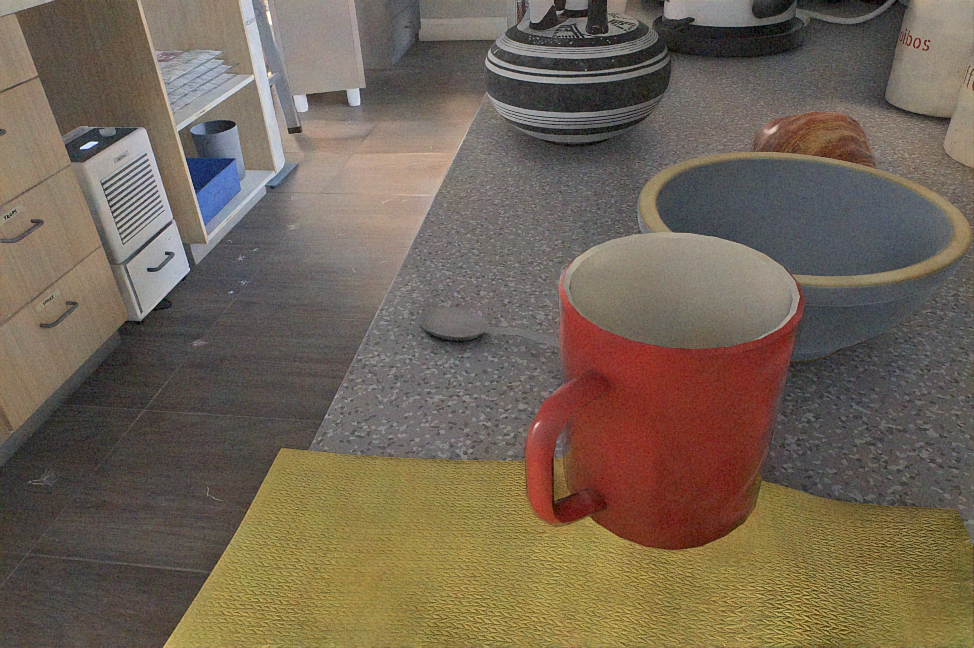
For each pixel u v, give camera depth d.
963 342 0.376
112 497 1.551
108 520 1.497
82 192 1.881
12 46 1.551
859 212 0.400
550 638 0.247
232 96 2.685
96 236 1.835
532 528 0.284
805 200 0.418
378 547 0.282
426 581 0.268
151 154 2.111
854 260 0.400
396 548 0.282
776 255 0.422
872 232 0.395
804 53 0.857
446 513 0.295
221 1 2.500
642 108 0.589
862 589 0.255
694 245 0.281
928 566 0.263
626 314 0.299
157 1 2.532
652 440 0.240
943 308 0.402
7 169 1.551
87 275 1.809
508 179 0.582
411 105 3.766
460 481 0.309
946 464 0.306
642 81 0.573
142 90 2.094
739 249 0.271
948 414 0.331
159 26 2.580
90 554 1.426
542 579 0.266
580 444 0.266
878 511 0.285
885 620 0.245
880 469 0.305
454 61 4.475
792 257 0.419
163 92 2.089
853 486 0.298
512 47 0.588
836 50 0.862
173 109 2.248
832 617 0.244
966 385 0.347
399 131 3.435
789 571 0.257
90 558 1.418
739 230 0.427
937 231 0.349
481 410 0.349
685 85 0.773
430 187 2.862
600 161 0.605
